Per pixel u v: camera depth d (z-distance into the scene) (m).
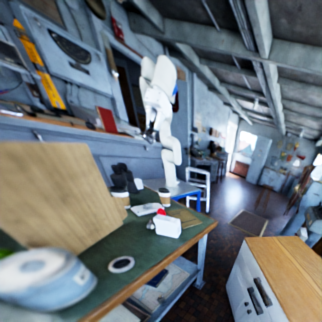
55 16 1.285
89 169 0.375
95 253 0.410
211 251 1.690
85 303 0.305
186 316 1.025
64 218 0.339
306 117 2.868
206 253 1.636
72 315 0.283
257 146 5.177
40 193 0.287
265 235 2.443
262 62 1.489
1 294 0.210
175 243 0.542
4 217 0.246
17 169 0.250
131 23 1.707
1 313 0.257
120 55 2.332
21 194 0.261
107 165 1.437
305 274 0.730
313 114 2.717
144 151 1.725
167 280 0.937
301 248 0.957
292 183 5.709
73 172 0.339
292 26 1.151
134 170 1.710
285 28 1.189
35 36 1.175
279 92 2.252
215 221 0.780
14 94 1.272
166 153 1.014
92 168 0.383
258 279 0.678
